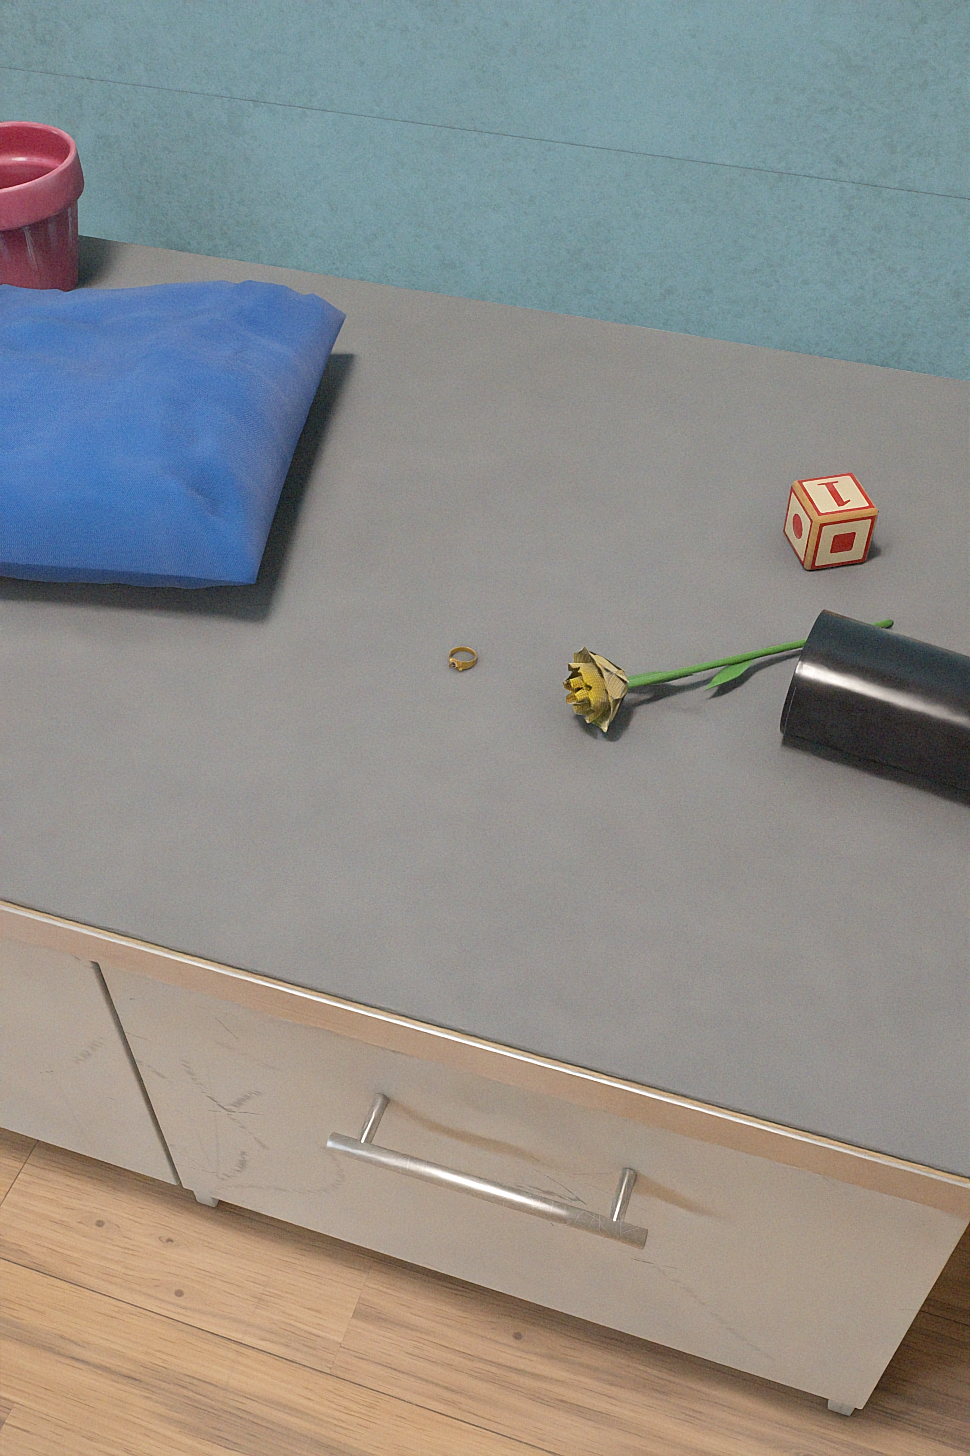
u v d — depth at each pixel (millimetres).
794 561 1049
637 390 1205
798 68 1130
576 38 1170
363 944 819
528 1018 784
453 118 1254
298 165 1335
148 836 875
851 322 1269
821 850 862
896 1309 865
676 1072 760
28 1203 1183
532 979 801
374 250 1375
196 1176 1084
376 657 983
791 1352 961
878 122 1140
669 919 829
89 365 1035
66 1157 1211
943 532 1070
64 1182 1195
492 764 913
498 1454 1046
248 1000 821
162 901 841
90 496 954
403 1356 1095
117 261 1365
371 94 1262
